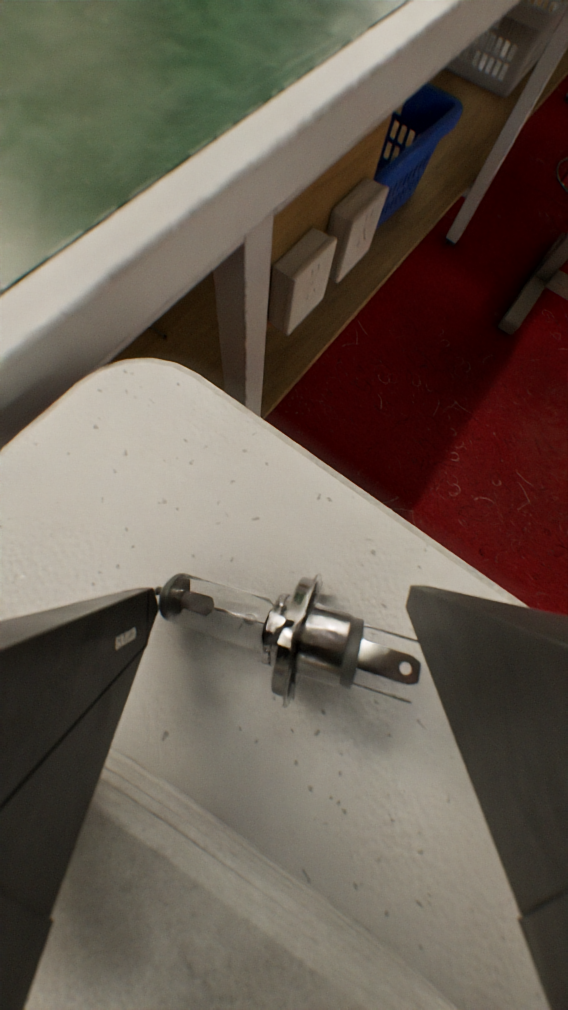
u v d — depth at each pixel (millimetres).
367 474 998
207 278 915
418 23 268
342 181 426
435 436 1052
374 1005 85
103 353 200
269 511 156
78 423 161
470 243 1307
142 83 221
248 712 132
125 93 217
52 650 70
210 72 230
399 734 134
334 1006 84
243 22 251
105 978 82
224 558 148
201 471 159
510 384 1131
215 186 199
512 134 986
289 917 96
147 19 242
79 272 173
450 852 124
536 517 1000
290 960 86
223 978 84
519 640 68
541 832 62
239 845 114
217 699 132
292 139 221
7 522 145
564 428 1097
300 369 855
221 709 132
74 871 87
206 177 200
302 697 135
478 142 1179
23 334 161
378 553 154
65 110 208
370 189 459
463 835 126
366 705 136
